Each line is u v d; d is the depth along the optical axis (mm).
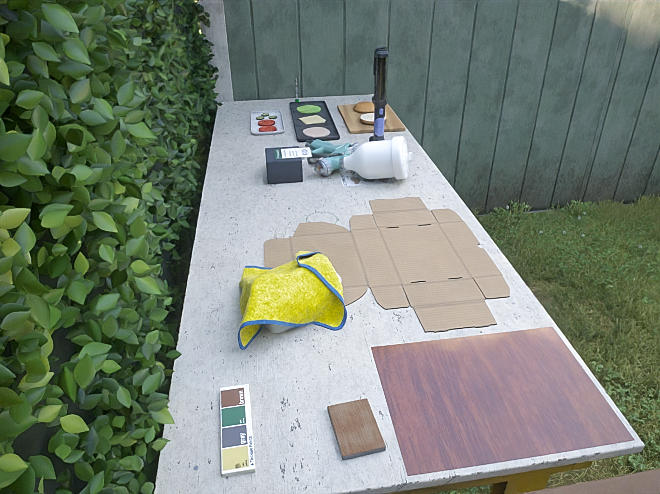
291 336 998
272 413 841
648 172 2894
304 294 984
